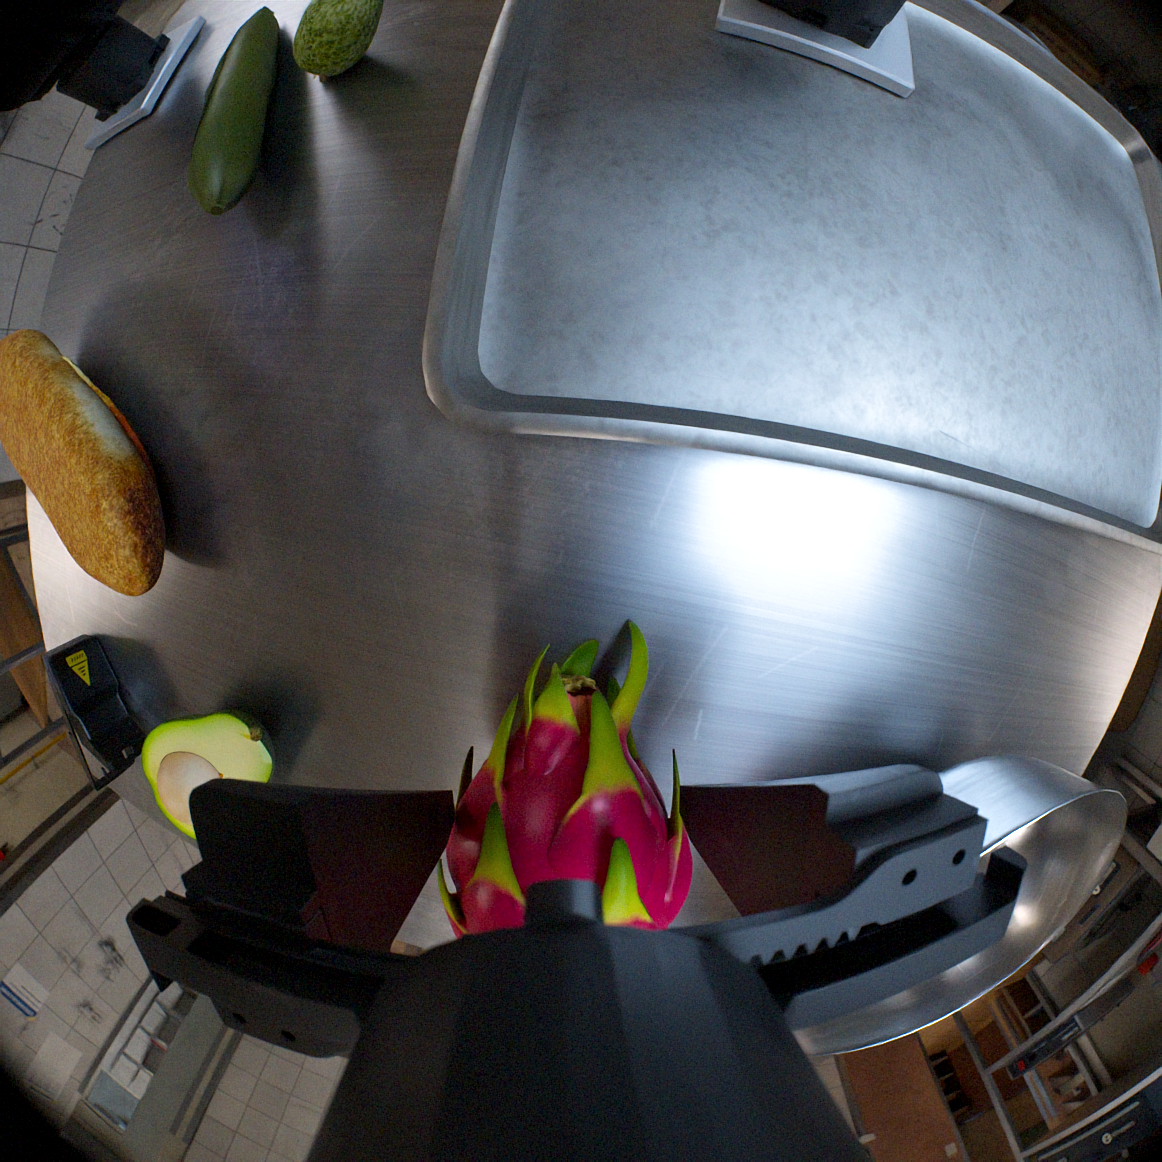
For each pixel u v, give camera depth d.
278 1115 0.812
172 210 0.115
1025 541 0.162
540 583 0.167
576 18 0.100
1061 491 0.153
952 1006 0.152
